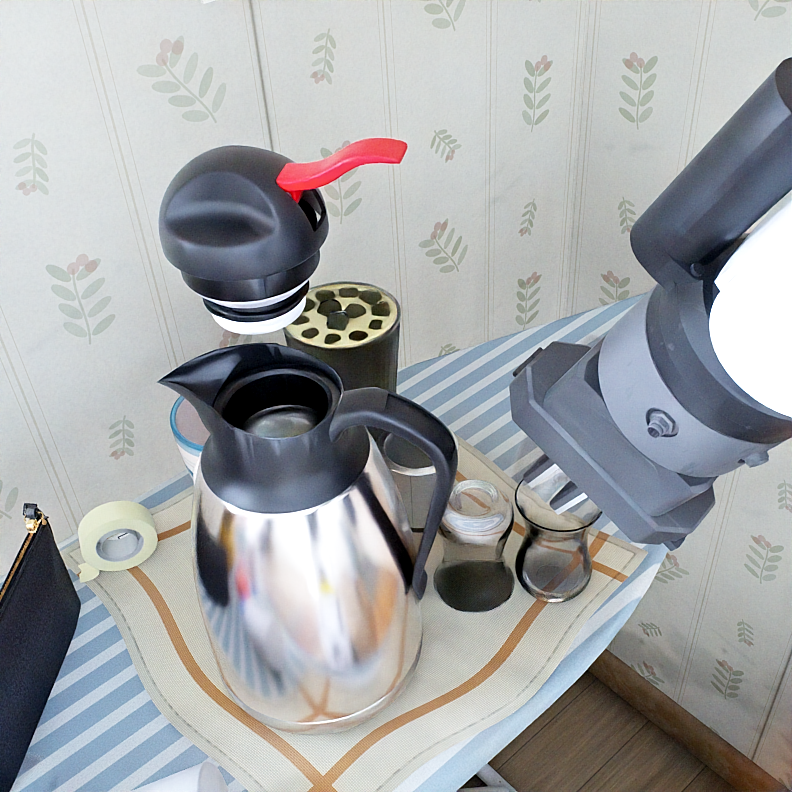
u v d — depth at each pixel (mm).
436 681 643
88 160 712
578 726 1554
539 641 662
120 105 708
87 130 700
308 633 536
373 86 861
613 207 1109
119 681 658
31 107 665
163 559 737
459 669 649
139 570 730
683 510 491
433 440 490
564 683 642
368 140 400
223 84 757
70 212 722
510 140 1022
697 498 497
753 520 1178
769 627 1250
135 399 848
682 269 383
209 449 529
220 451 501
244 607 532
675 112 983
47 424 798
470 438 821
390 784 590
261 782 596
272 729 623
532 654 654
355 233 933
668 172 1026
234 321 447
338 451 506
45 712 643
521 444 812
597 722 1557
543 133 1054
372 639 559
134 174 742
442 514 524
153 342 832
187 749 616
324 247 914
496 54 946
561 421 486
